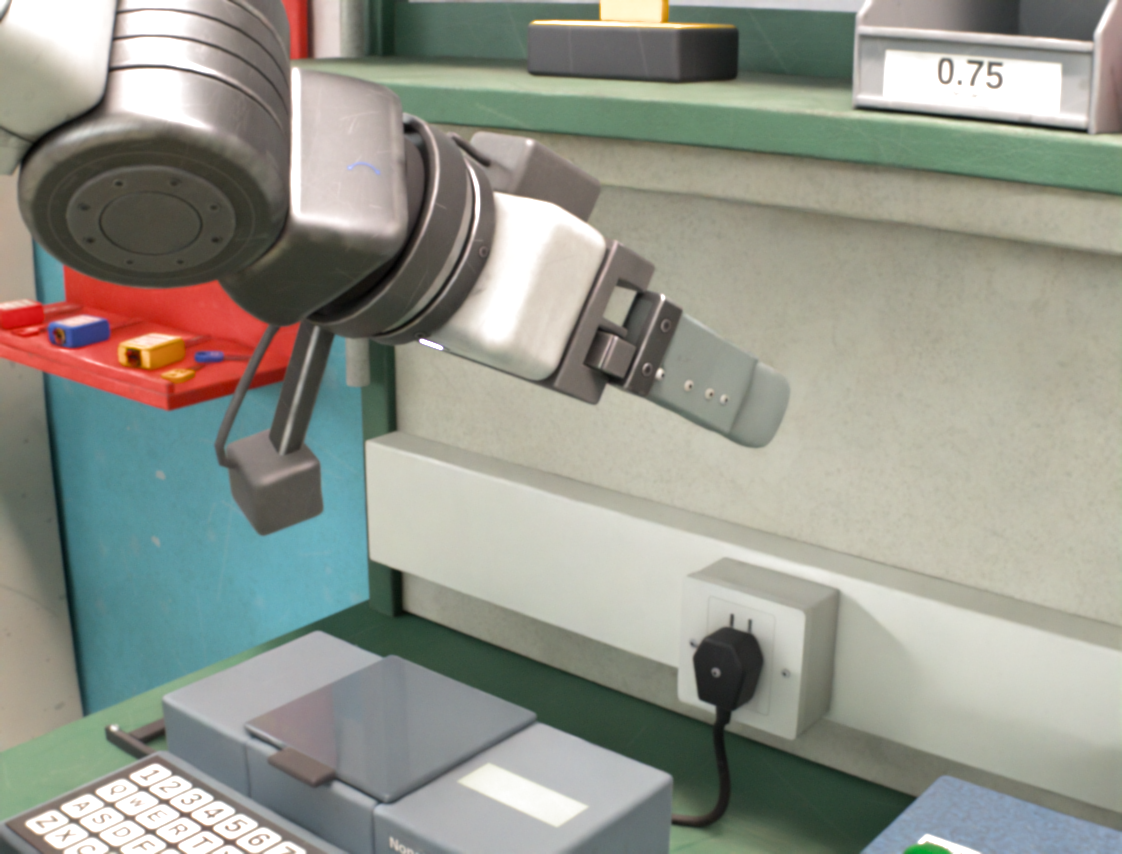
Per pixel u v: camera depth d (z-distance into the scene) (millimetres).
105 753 921
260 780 782
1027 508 794
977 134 515
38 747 922
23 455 1529
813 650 830
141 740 922
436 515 1048
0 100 313
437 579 1064
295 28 1131
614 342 430
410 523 1069
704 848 839
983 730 804
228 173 341
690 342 451
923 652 818
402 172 397
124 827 747
